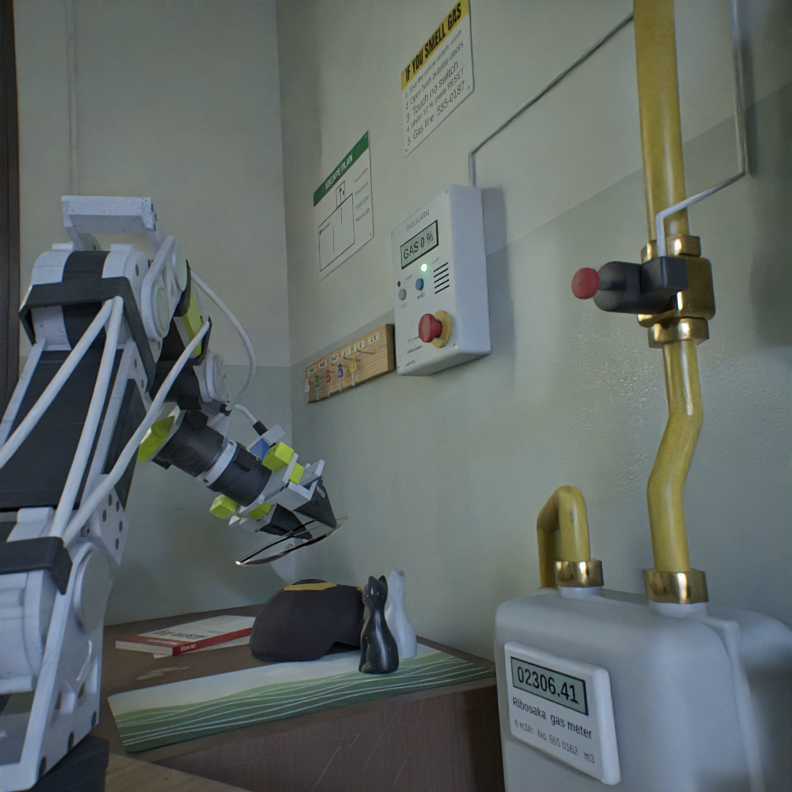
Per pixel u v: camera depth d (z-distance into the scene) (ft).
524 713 1.927
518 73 3.019
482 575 3.174
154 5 5.599
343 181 4.701
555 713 1.816
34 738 1.017
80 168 5.165
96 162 5.222
